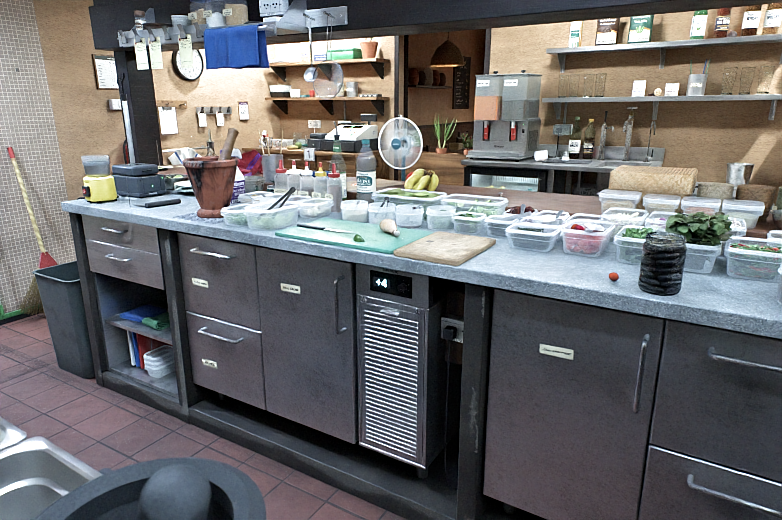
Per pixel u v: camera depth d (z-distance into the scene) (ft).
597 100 12.018
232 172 6.712
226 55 6.753
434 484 6.064
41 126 11.706
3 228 11.372
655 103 11.840
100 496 1.670
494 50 13.579
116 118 13.063
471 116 30.636
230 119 15.984
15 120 11.282
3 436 2.228
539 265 4.796
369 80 15.628
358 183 7.141
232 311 6.751
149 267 7.341
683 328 4.076
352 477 6.209
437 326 5.518
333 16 6.625
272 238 5.851
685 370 4.139
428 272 4.920
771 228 5.333
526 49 13.176
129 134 8.701
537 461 4.988
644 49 11.705
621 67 12.213
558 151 13.286
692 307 3.852
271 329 6.455
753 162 11.374
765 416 3.937
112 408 8.096
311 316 6.061
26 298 11.187
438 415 5.873
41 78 11.582
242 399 7.056
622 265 4.789
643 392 4.341
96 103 12.616
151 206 7.434
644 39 11.517
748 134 11.308
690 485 4.200
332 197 7.016
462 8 5.877
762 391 3.908
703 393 4.113
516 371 4.884
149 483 1.193
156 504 1.158
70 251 12.587
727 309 3.784
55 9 11.637
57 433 7.511
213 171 6.516
